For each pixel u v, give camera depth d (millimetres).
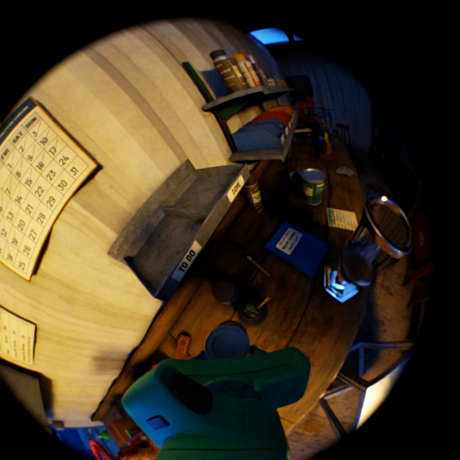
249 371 110
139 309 444
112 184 271
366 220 106
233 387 88
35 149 78
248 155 415
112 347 385
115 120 181
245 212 568
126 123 202
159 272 253
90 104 117
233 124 464
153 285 244
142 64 113
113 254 292
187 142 370
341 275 241
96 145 200
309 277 347
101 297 329
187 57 158
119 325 366
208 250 527
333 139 520
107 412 317
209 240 526
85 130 160
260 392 75
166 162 322
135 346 450
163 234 313
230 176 307
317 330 260
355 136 862
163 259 267
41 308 167
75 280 261
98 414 264
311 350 239
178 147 348
